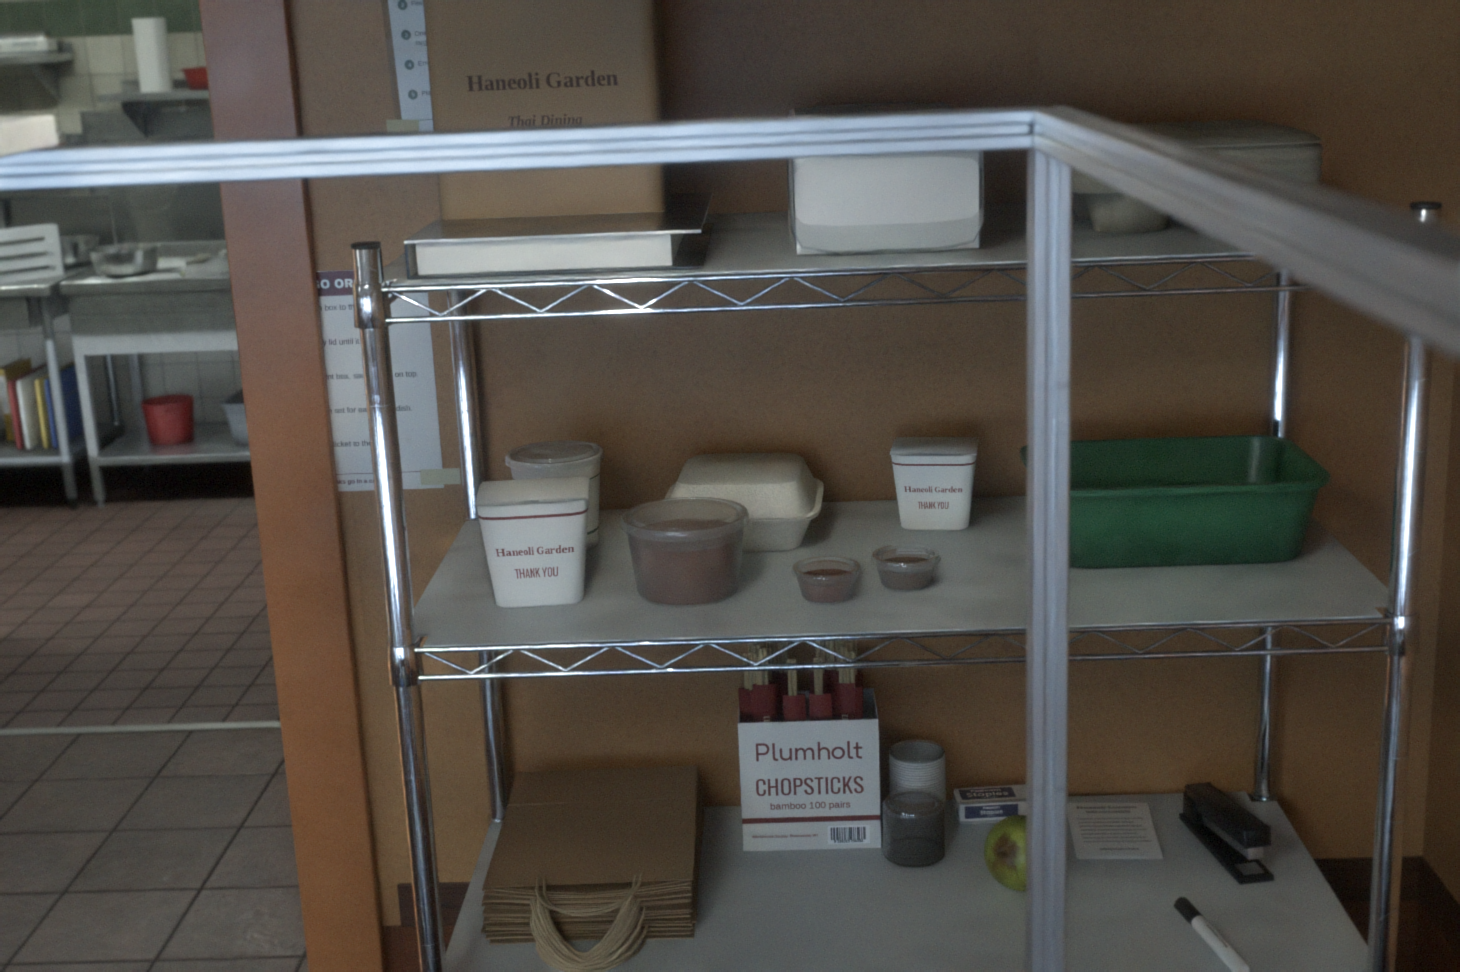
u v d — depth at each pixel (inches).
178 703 198.34
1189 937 68.89
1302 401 77.04
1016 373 76.96
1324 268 18.27
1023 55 73.52
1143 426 77.46
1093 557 67.11
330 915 83.53
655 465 78.33
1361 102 73.75
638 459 78.28
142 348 273.04
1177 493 65.63
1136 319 76.26
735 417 77.71
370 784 82.54
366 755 82.16
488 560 65.41
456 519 79.15
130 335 272.56
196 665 209.83
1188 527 66.54
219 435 290.48
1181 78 73.64
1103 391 77.09
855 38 73.48
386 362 59.81
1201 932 68.51
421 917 64.95
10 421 288.89
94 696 201.44
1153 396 77.11
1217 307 76.06
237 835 165.67
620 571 69.60
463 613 65.49
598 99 63.75
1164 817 78.88
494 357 77.23
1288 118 73.97
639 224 61.14
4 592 240.06
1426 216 57.73
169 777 179.18
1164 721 80.97
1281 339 74.93
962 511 72.74
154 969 142.74
